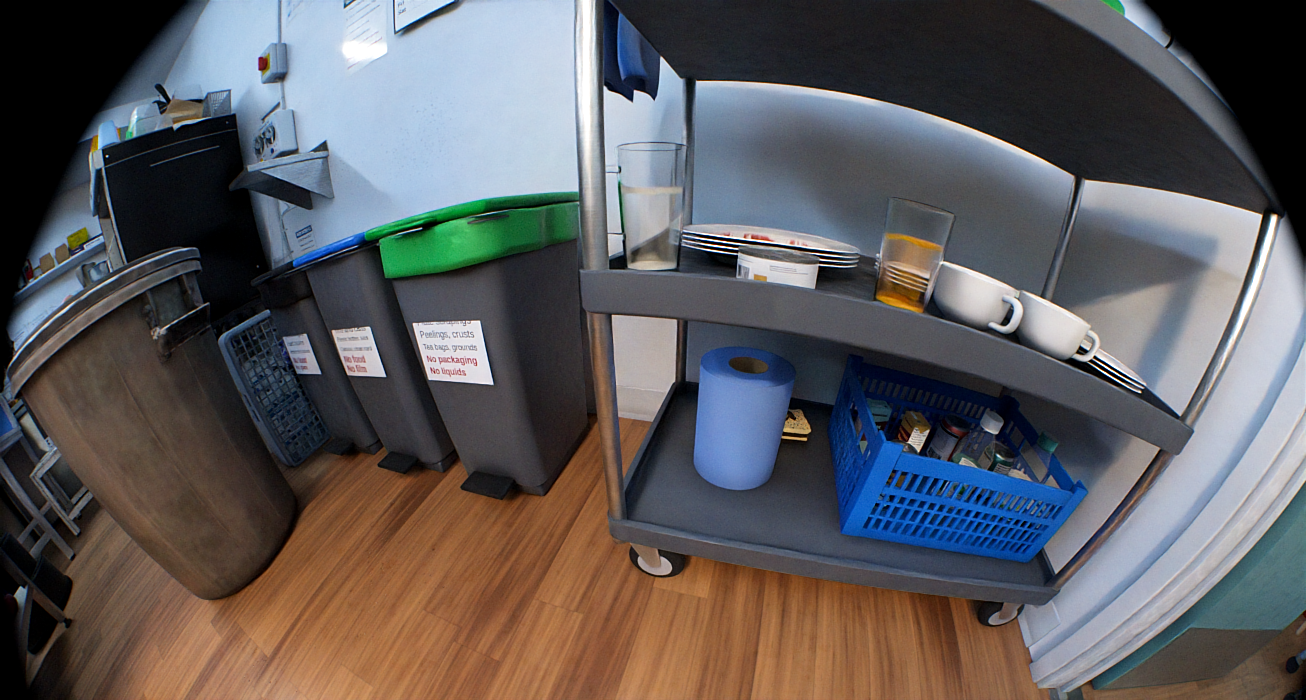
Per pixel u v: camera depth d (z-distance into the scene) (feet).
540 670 1.737
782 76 1.224
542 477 2.593
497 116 1.893
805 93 1.487
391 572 2.115
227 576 1.607
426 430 2.582
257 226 2.712
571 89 1.722
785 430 2.289
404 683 1.577
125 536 1.786
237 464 1.668
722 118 1.730
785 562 1.648
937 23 0.427
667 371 3.111
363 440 2.920
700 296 0.994
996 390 2.331
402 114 1.860
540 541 2.390
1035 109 0.617
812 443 2.388
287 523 2.199
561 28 1.388
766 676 1.732
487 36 1.417
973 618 1.863
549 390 2.406
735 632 1.931
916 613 1.944
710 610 2.038
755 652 1.838
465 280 1.595
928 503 1.531
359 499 2.618
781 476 2.135
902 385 2.116
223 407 1.527
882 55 0.752
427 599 1.995
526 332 1.972
